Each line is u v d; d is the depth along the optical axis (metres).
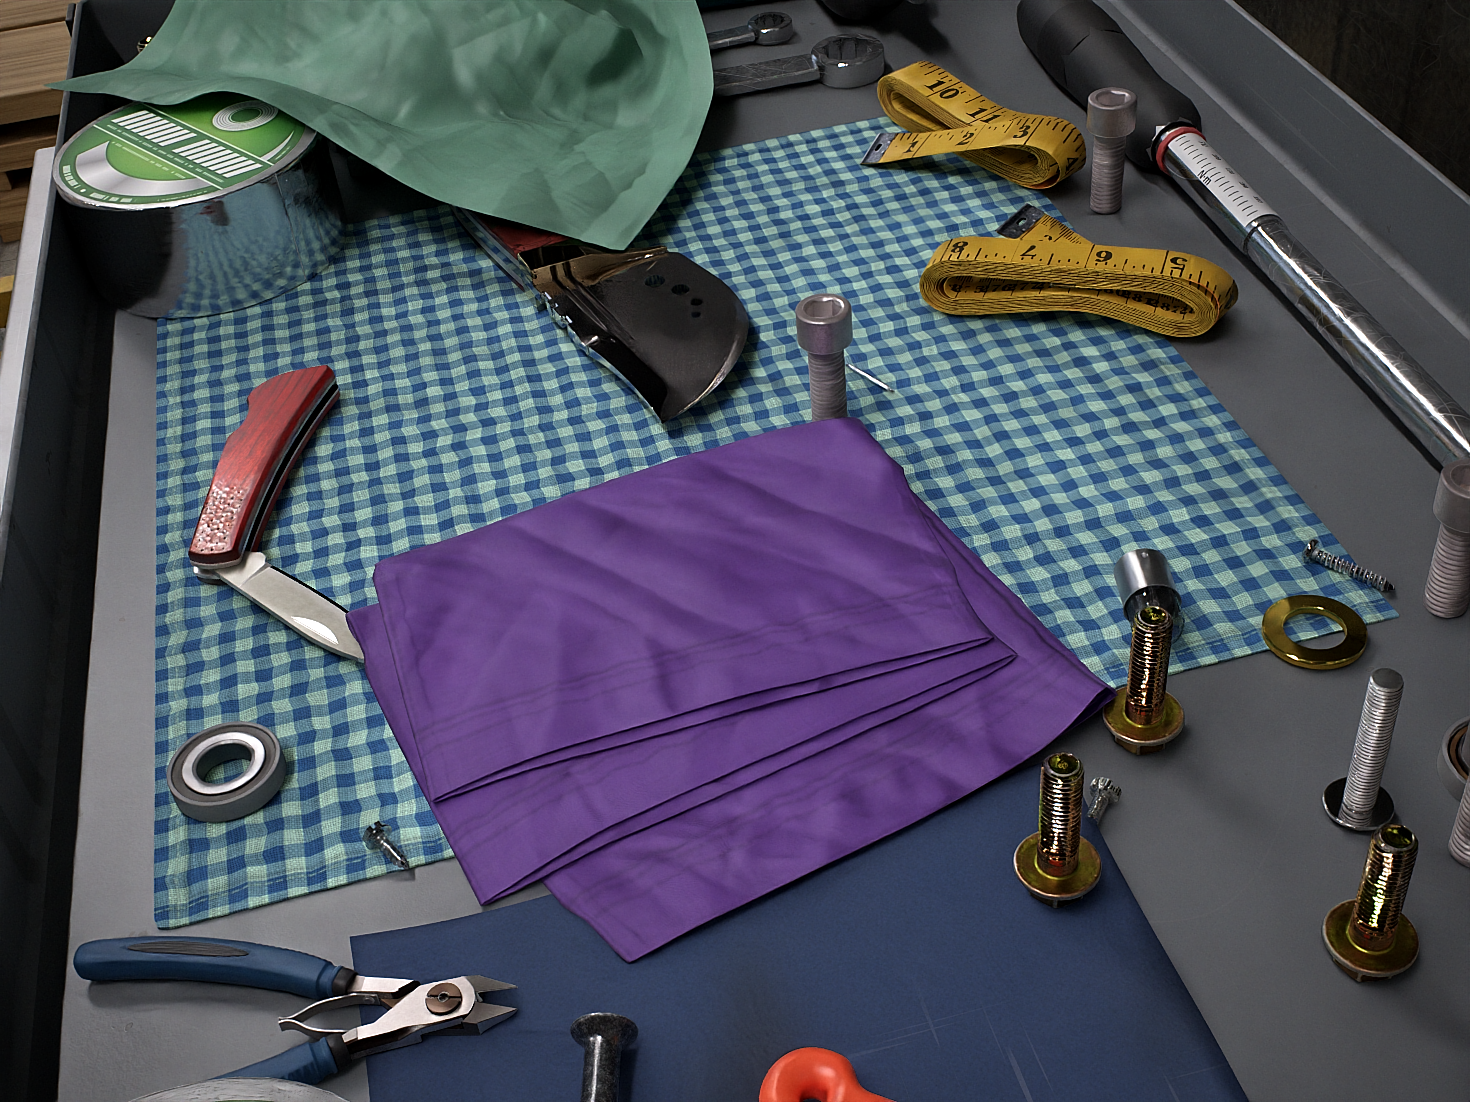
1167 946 0.402
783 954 0.409
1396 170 0.603
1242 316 0.597
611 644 0.483
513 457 0.569
